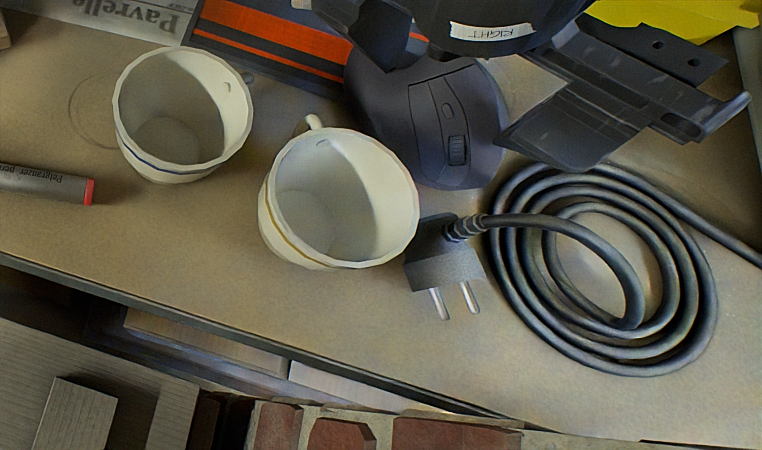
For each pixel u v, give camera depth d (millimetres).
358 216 299
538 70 357
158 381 343
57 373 344
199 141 330
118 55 357
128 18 366
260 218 286
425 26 210
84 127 338
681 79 182
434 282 279
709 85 355
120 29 364
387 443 206
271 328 297
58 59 355
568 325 299
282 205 317
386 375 289
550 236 308
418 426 188
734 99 170
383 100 309
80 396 326
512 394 286
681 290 304
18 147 333
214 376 799
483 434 158
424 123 292
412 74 292
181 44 355
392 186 275
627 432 281
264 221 280
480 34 191
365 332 296
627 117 190
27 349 349
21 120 339
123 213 319
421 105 290
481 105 273
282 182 310
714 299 298
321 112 344
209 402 359
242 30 359
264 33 359
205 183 326
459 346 295
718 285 308
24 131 336
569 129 204
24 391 340
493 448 153
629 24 365
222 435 412
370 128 322
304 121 297
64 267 307
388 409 565
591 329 292
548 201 318
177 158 327
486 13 180
